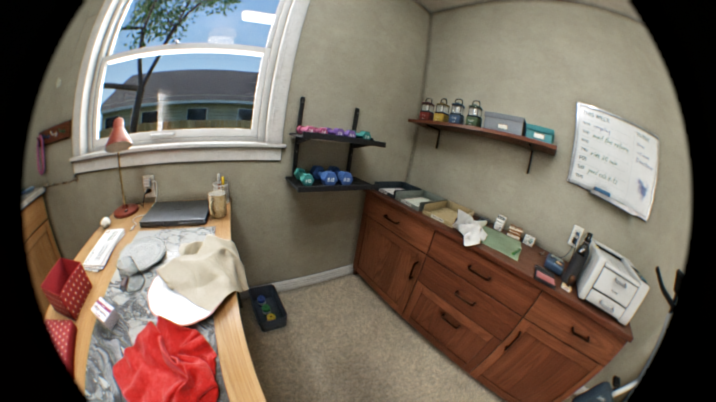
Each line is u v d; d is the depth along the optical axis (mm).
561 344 317
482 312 680
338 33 880
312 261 1353
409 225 1063
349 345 943
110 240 273
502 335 571
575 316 307
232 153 819
